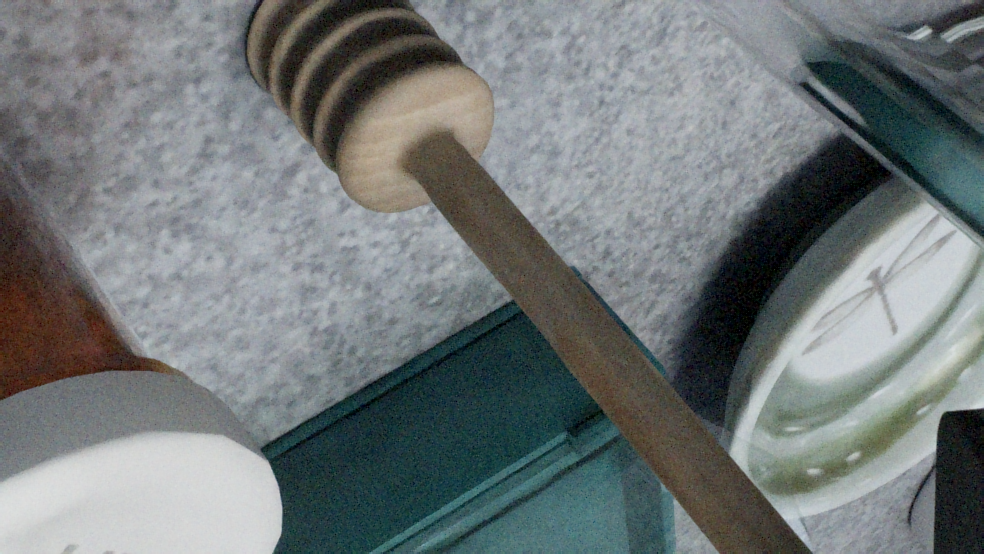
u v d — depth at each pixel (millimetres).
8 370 206
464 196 172
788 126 271
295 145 208
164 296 213
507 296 258
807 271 276
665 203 265
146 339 216
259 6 189
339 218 222
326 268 228
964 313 336
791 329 271
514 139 232
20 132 182
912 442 341
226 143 201
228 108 197
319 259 226
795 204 289
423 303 246
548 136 236
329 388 247
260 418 242
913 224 267
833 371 325
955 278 327
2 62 174
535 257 166
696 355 306
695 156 261
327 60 181
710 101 253
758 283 301
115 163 193
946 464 109
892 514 426
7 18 171
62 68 179
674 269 281
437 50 181
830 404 331
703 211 274
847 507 404
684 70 244
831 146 283
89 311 207
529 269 166
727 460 150
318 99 183
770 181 279
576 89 232
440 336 255
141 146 193
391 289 239
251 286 221
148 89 188
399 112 175
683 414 153
